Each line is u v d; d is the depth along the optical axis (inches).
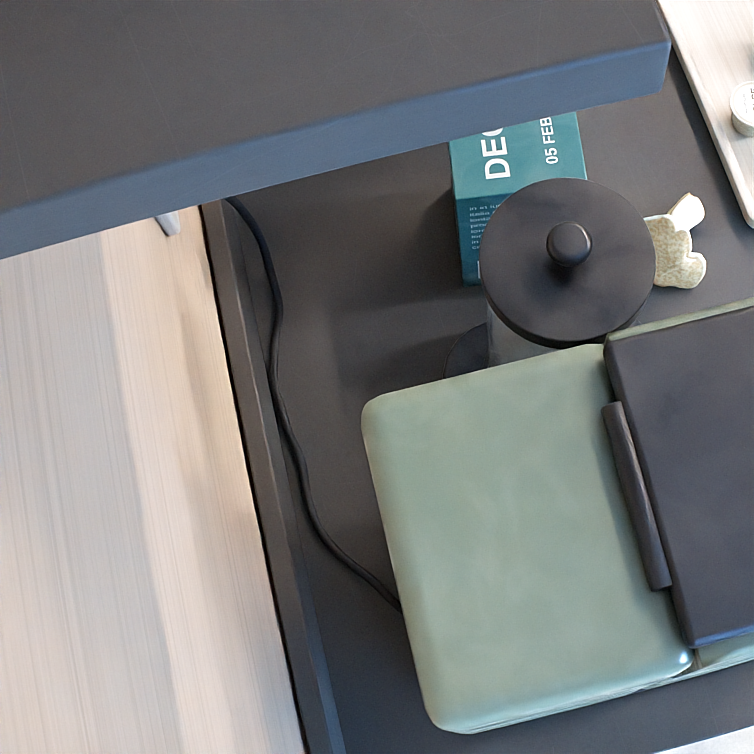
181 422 21.85
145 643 15.68
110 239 19.50
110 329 18.09
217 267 29.68
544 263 22.09
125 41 10.00
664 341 19.26
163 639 16.67
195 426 23.12
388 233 32.05
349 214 32.35
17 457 12.50
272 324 31.61
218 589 21.41
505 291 22.00
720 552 18.13
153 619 16.41
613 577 18.70
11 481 12.13
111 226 10.32
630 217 22.19
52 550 12.89
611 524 18.97
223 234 29.94
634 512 18.60
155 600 16.79
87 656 13.13
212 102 9.71
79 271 17.00
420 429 19.78
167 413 20.81
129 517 16.54
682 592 18.02
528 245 22.23
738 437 18.65
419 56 9.63
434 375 30.71
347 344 31.21
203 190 10.11
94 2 10.18
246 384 28.65
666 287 30.77
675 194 31.54
